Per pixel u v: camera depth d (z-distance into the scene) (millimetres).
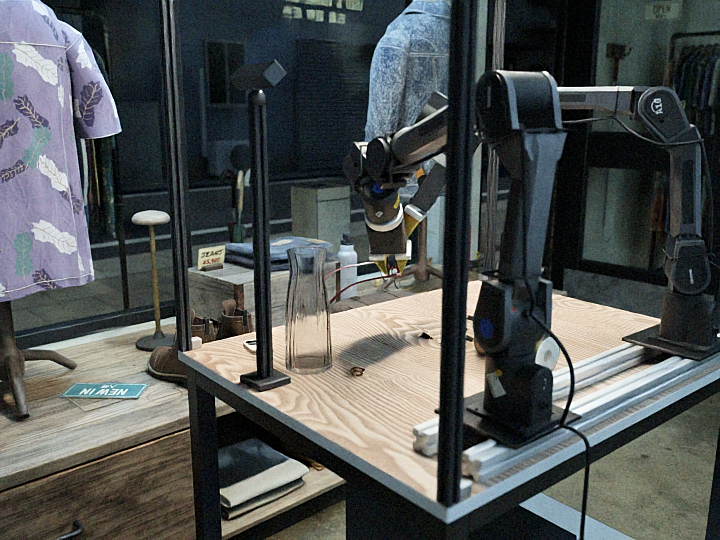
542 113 850
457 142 685
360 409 1025
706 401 2882
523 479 858
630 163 3804
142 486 1615
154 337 2154
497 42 1661
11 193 1588
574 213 4095
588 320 1456
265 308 1093
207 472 1307
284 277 2244
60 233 1685
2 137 1556
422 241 2747
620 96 1141
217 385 1192
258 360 1112
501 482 829
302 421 986
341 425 973
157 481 1640
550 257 4467
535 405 873
